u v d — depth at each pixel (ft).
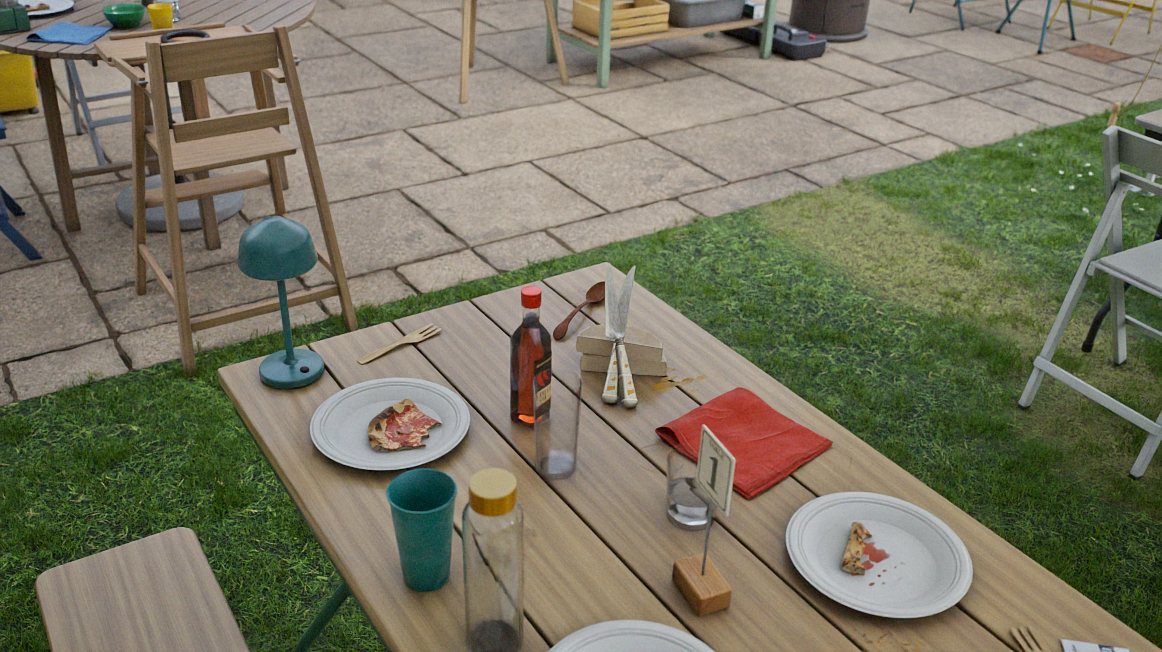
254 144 9.917
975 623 4.163
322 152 14.736
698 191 13.989
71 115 15.694
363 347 5.783
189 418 9.270
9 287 11.192
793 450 5.063
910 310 11.333
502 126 15.841
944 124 16.516
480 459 4.965
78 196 13.233
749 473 4.896
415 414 5.218
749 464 4.952
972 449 9.224
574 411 5.323
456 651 3.962
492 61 18.665
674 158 14.945
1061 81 18.655
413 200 13.453
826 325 11.004
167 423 9.134
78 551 7.809
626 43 17.595
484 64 18.497
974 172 14.802
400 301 11.169
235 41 9.172
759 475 4.887
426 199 13.468
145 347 10.258
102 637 5.201
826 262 12.256
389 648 4.170
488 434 5.135
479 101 16.795
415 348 5.803
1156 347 10.785
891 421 9.551
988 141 15.920
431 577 4.176
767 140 15.673
